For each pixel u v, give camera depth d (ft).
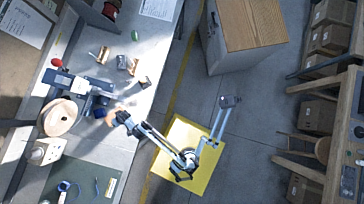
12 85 2.887
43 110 2.345
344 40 5.906
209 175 3.715
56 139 3.301
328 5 6.232
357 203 3.651
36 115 3.430
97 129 3.525
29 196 3.289
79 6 3.112
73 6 3.181
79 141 3.473
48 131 2.414
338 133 3.946
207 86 6.823
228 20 4.431
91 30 3.784
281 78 7.065
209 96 6.776
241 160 6.537
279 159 6.114
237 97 2.206
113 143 3.510
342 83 4.397
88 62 3.690
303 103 6.817
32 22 2.903
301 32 7.393
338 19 6.184
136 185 6.186
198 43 7.030
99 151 3.473
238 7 4.498
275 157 6.369
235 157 6.537
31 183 3.320
